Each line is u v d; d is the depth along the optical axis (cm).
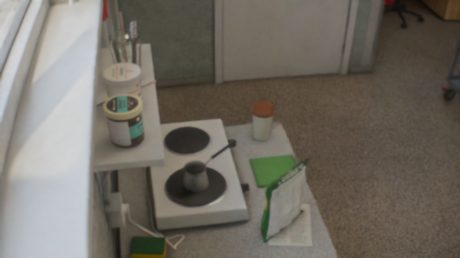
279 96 357.6
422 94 360.6
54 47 103.2
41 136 79.4
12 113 81.5
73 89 90.0
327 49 364.2
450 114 340.8
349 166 299.2
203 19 333.1
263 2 329.8
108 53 151.3
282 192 135.1
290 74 376.3
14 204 67.6
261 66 367.5
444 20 469.8
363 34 358.0
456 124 331.5
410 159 303.3
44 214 66.1
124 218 141.1
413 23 459.5
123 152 114.8
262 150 177.4
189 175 146.7
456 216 264.6
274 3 331.4
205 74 365.6
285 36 351.6
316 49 363.0
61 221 65.2
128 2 315.8
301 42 356.9
